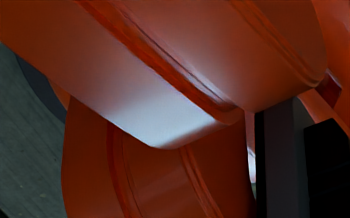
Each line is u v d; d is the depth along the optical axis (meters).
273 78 0.103
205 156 0.133
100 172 0.136
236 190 0.137
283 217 0.131
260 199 0.136
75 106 0.149
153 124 0.107
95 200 0.136
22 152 0.261
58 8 0.087
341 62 0.199
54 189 0.276
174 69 0.101
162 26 0.091
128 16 0.092
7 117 0.249
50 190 0.276
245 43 0.096
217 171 0.134
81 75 0.096
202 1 0.089
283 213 0.132
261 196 0.136
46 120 0.251
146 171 0.132
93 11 0.090
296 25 0.106
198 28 0.092
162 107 0.104
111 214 0.134
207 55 0.097
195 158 0.129
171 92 0.102
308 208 0.134
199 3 0.089
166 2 0.088
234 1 0.090
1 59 0.232
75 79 0.097
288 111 0.145
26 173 0.269
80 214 0.137
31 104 0.246
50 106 0.233
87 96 0.100
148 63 0.097
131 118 0.105
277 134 0.143
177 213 0.130
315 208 0.134
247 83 0.103
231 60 0.098
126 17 0.092
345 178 0.135
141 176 0.132
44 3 0.086
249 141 0.171
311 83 0.108
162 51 0.098
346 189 0.133
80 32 0.090
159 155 0.131
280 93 0.107
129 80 0.098
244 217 0.135
